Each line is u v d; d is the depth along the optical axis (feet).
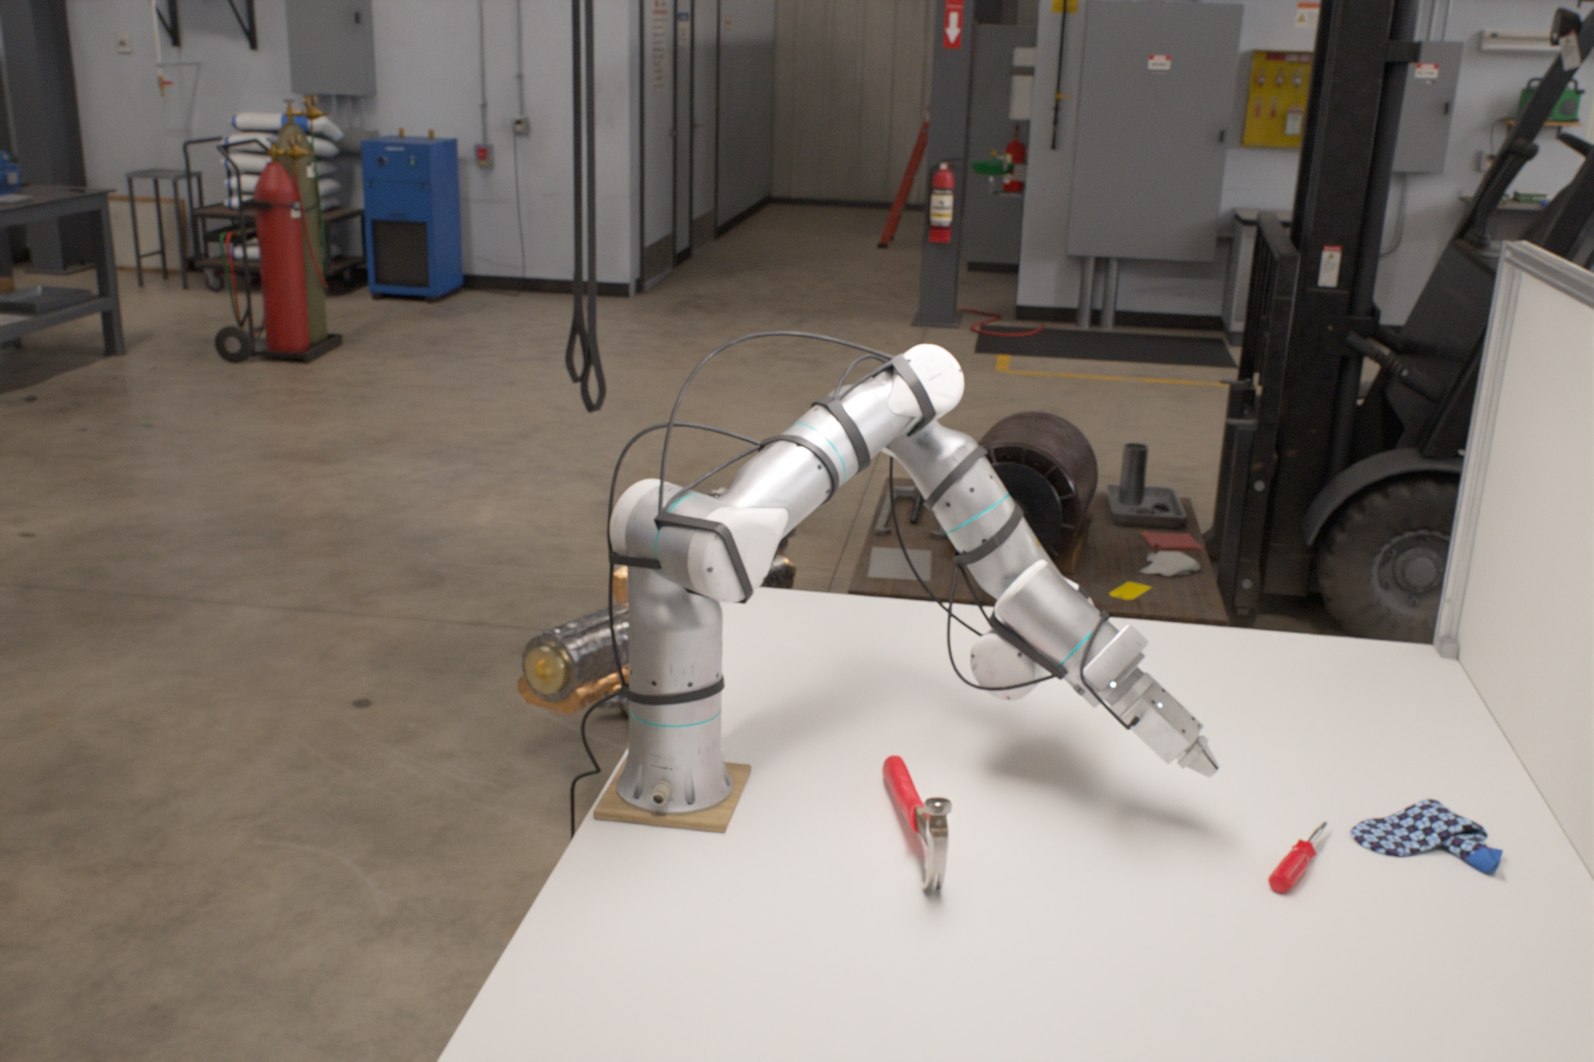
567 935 6.006
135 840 11.888
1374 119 15.184
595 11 32.952
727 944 5.981
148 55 34.626
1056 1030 5.540
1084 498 16.655
